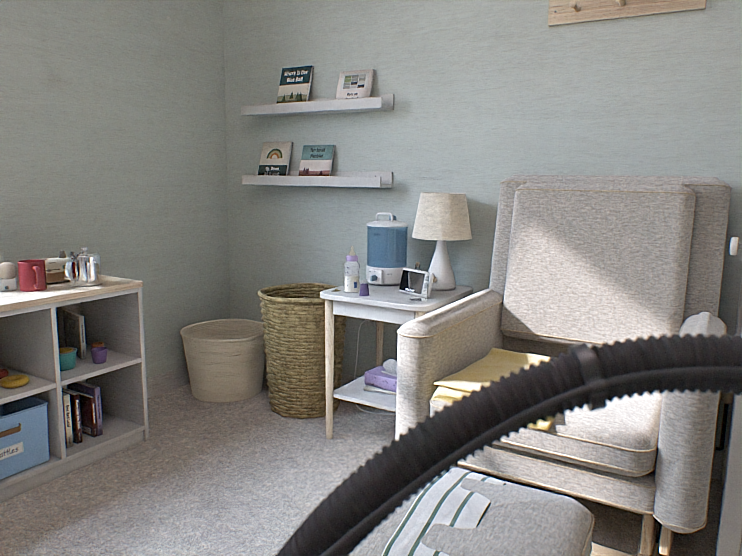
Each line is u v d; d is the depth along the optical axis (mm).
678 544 1698
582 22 2114
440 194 2239
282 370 2517
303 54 2742
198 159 2903
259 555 1628
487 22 2294
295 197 2869
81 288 2070
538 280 2022
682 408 1313
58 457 2028
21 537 1692
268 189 2947
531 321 2025
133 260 2640
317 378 2526
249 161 2987
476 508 1124
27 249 2236
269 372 2581
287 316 2455
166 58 2690
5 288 1993
